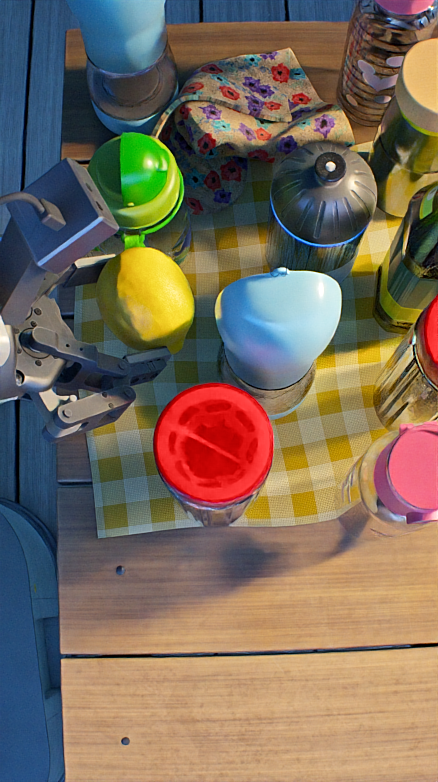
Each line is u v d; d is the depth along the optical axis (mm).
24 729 1204
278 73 859
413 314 772
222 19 1685
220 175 838
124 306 657
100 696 785
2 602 1230
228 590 800
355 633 794
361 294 839
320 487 812
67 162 518
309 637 794
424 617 796
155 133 827
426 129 682
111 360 642
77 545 805
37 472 1556
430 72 660
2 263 547
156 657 799
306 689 787
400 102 680
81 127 863
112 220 523
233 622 796
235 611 797
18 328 617
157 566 803
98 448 817
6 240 538
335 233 696
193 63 874
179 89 869
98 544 805
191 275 841
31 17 1701
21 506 1526
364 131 863
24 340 614
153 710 784
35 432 1566
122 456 816
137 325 660
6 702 1209
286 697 786
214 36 879
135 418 821
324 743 780
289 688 787
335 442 818
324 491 812
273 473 814
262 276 577
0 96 1660
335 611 797
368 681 788
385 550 805
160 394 824
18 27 1683
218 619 796
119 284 656
